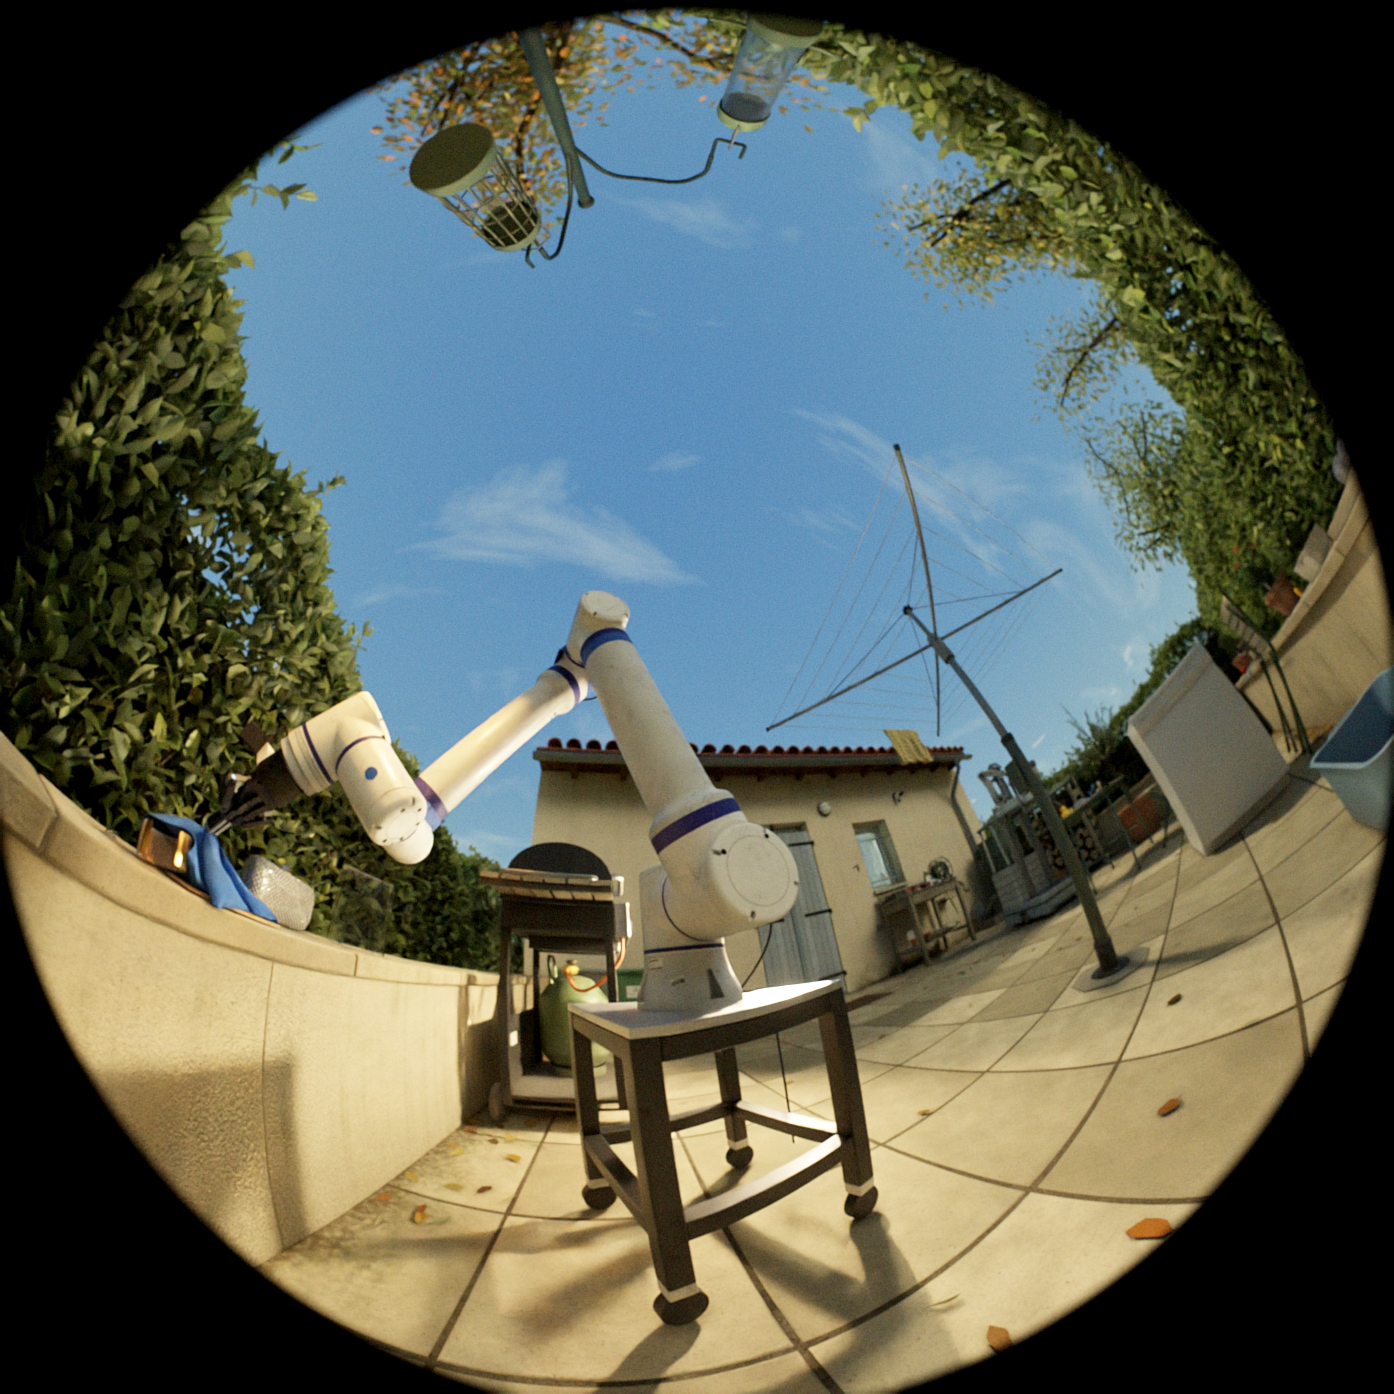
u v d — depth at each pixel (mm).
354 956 326
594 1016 396
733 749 3931
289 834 514
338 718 324
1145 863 915
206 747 258
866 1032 1196
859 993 2348
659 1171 164
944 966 2016
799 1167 198
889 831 4005
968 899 3388
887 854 3964
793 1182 173
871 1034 1137
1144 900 575
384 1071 271
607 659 665
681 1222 110
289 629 452
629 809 3621
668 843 495
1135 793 1736
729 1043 325
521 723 650
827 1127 290
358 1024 276
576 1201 209
